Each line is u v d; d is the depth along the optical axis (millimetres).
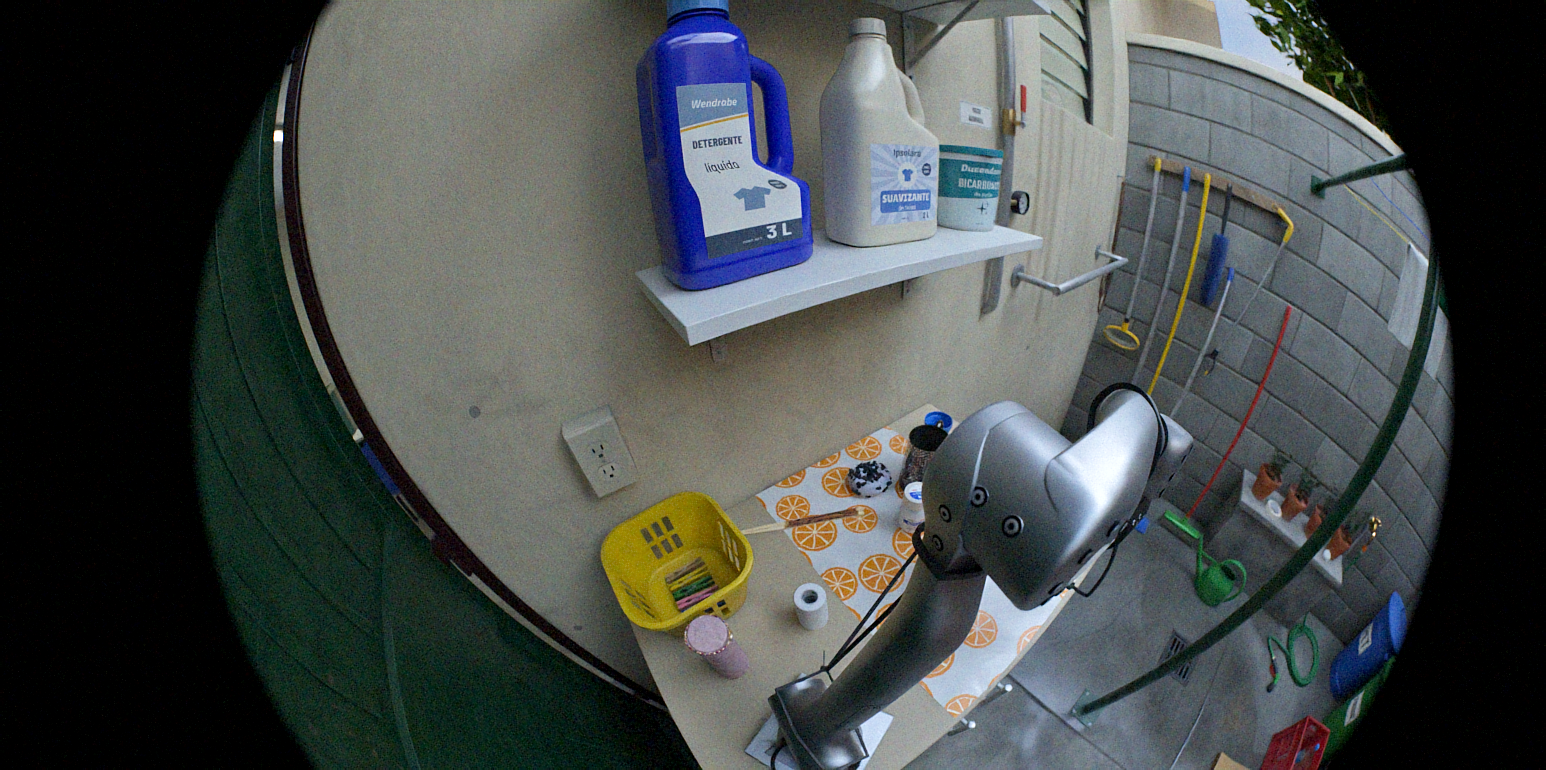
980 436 145
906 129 368
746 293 322
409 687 131
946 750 854
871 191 392
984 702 519
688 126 249
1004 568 122
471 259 293
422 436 318
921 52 441
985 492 133
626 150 346
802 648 480
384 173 170
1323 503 637
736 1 302
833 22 379
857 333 698
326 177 106
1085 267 1270
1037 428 141
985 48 528
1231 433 1141
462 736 151
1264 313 862
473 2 124
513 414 398
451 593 329
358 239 178
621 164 352
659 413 537
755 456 691
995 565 127
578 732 406
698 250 311
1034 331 1182
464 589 374
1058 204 940
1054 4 673
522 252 330
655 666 445
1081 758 696
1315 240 507
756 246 339
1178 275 1197
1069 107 957
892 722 380
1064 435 2060
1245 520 956
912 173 402
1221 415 1178
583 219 357
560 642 592
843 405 767
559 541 515
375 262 207
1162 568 1232
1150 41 717
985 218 515
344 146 108
